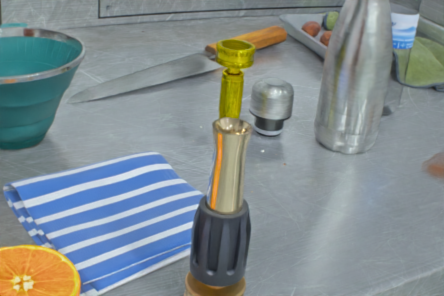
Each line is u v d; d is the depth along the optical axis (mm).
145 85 690
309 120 654
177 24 926
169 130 606
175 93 688
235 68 518
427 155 605
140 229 444
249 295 401
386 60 550
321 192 525
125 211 466
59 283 347
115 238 432
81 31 864
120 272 402
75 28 875
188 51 819
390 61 557
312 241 460
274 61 812
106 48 806
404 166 580
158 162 521
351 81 553
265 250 446
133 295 391
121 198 479
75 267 399
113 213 462
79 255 410
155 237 436
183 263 425
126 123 612
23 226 444
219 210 347
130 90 677
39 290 339
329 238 466
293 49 865
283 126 613
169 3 923
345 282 419
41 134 549
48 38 588
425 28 901
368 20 532
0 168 515
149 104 656
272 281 415
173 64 747
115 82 693
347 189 533
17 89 483
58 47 584
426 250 459
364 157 589
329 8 1063
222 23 950
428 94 760
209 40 868
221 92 541
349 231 476
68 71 508
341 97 564
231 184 340
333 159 580
